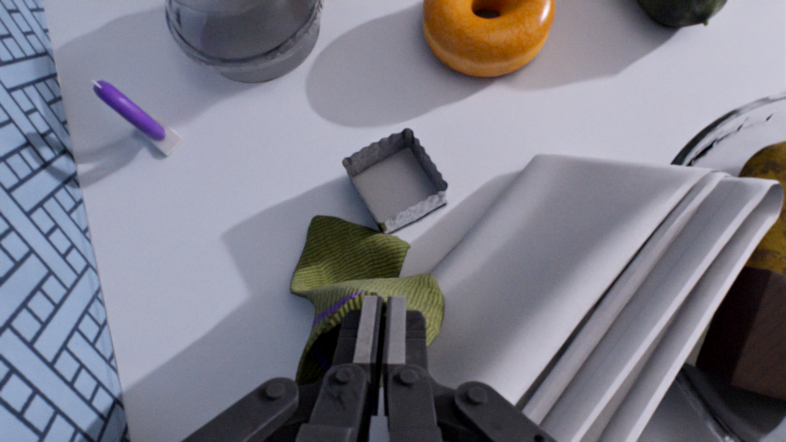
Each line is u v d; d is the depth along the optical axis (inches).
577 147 12.35
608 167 9.85
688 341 7.21
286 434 4.72
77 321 11.06
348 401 4.66
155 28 14.74
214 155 13.24
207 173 13.10
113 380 11.47
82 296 11.58
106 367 11.41
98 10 15.16
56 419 9.37
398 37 13.84
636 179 9.08
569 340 8.10
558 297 7.87
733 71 12.58
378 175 12.62
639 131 12.33
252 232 12.47
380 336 6.11
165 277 12.32
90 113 14.03
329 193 12.60
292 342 11.54
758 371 7.51
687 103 12.43
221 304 11.98
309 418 4.73
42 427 8.98
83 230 12.69
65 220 12.11
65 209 12.29
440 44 12.31
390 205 12.34
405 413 4.50
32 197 11.25
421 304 9.33
